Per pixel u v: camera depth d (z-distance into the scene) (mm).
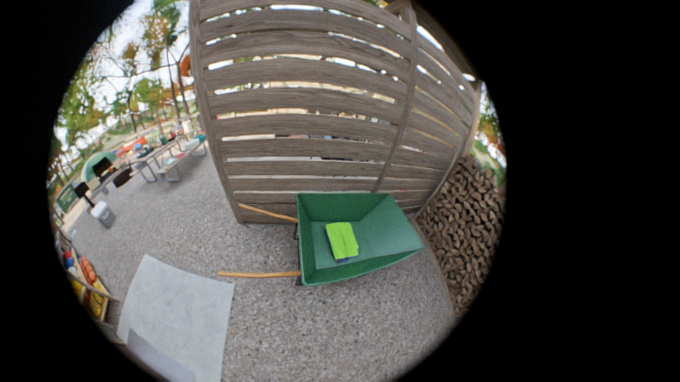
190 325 547
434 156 716
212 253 1154
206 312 678
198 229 1386
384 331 411
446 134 543
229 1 238
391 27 226
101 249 758
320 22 334
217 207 1690
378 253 671
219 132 783
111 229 1118
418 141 674
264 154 883
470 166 359
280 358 414
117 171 2845
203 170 2543
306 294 844
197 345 414
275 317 700
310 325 626
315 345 482
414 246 498
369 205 904
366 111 631
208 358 339
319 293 838
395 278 768
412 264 807
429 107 477
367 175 941
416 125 600
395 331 362
